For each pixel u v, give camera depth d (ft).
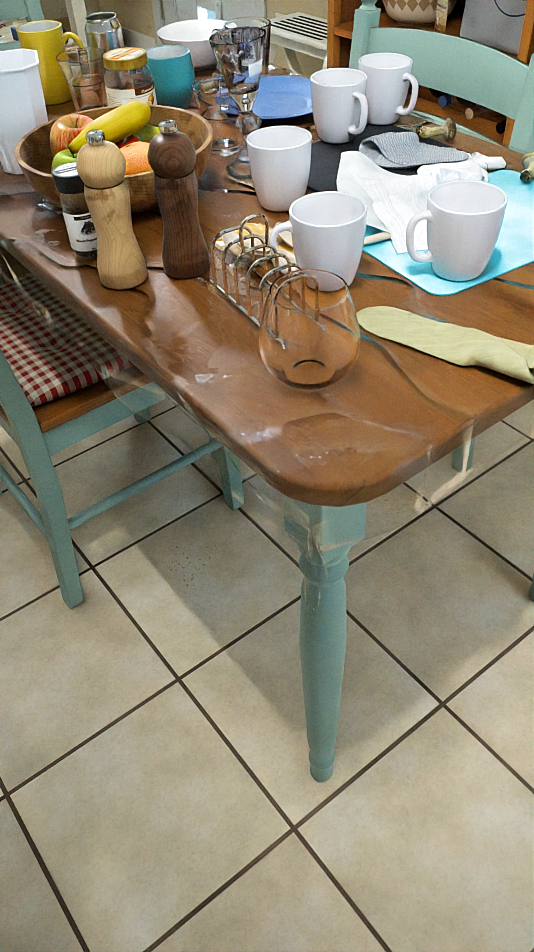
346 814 3.798
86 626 4.689
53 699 4.335
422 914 3.460
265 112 4.080
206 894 3.561
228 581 4.892
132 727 4.188
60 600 4.843
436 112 7.555
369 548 5.045
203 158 3.222
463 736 4.065
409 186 3.088
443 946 3.365
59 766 4.045
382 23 7.610
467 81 4.053
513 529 5.103
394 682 4.316
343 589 2.760
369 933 3.414
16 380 3.599
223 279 2.673
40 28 4.292
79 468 5.734
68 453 5.863
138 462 5.753
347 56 7.952
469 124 7.284
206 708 4.251
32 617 4.757
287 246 2.964
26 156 3.339
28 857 3.717
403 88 3.751
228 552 5.069
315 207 2.728
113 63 3.643
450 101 7.246
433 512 5.248
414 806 3.811
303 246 2.605
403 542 5.064
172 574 4.954
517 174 3.397
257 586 4.853
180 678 4.402
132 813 3.848
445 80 4.166
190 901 3.542
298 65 9.734
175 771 3.997
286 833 3.749
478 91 4.013
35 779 3.999
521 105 3.755
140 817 3.832
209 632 4.616
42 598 4.861
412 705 4.209
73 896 3.580
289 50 9.530
